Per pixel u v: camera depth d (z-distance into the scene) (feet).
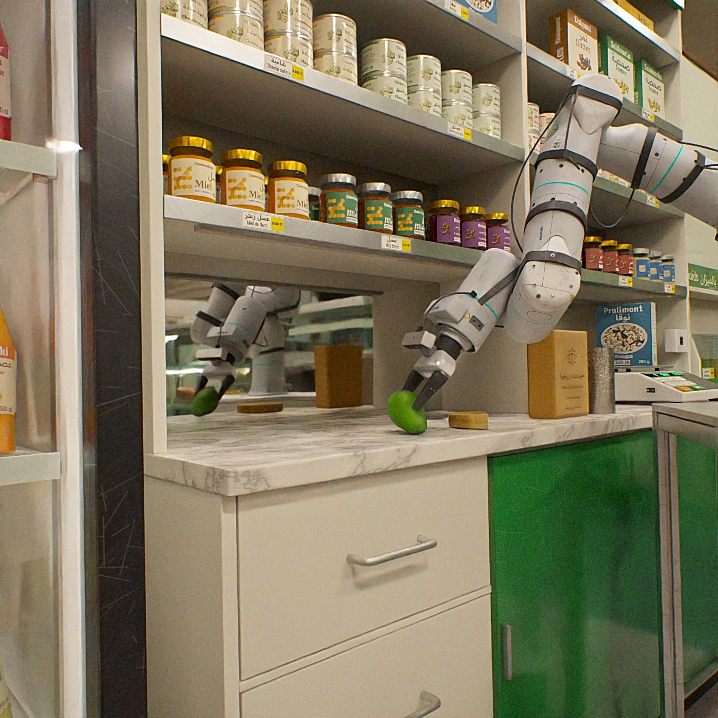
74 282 2.028
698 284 10.031
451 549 3.600
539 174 3.863
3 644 2.730
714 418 3.377
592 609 4.642
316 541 2.971
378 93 4.442
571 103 3.882
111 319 1.923
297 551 2.898
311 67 3.986
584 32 6.244
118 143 1.951
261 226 3.578
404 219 4.526
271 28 3.891
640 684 5.105
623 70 6.769
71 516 2.056
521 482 4.097
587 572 4.609
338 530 3.060
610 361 5.095
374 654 3.193
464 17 4.830
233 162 3.834
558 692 4.319
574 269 3.524
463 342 3.916
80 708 2.006
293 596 2.877
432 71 4.712
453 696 3.580
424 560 3.451
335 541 3.046
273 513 2.818
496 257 3.996
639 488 5.180
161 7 3.383
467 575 3.687
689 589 5.951
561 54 6.090
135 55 1.994
